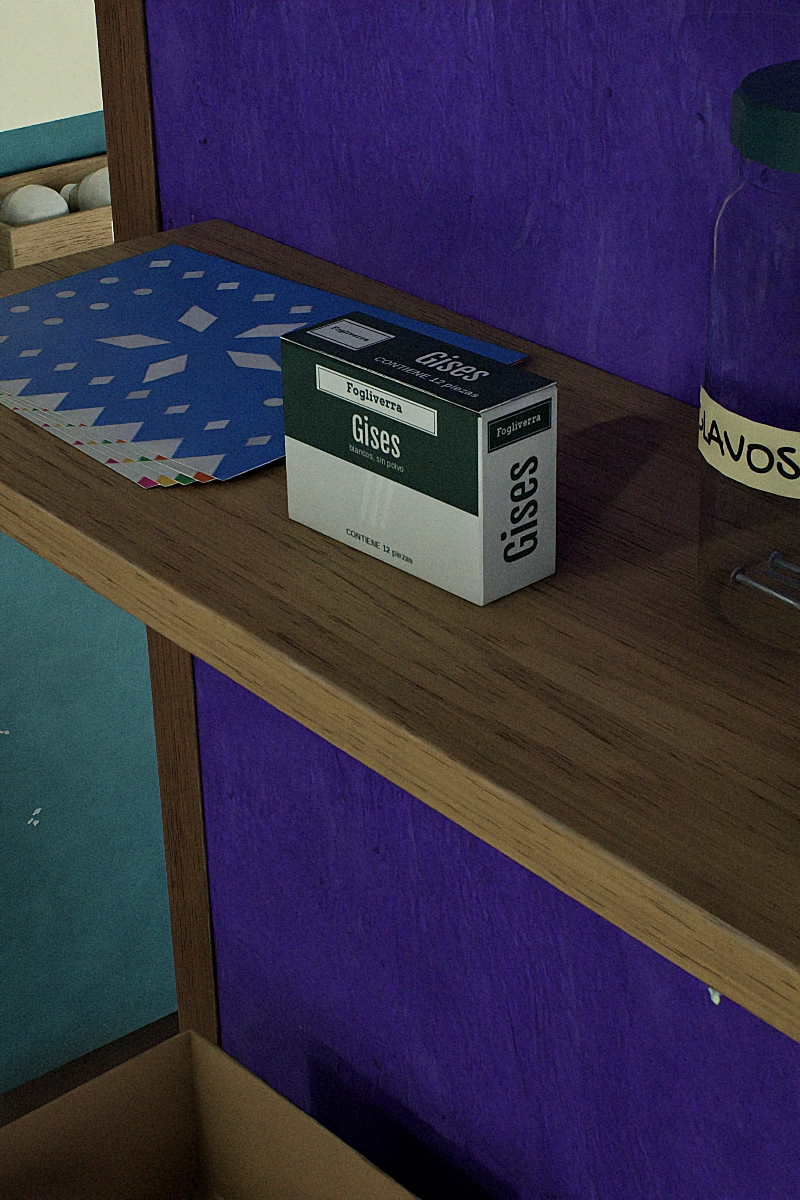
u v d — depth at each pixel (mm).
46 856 2492
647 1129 961
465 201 869
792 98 584
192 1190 1160
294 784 1111
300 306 890
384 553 691
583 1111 995
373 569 690
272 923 1173
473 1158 1083
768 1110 891
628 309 814
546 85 813
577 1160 1011
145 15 1006
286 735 1102
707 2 739
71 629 2406
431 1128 1106
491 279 871
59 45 2158
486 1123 1064
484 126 847
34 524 743
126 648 2462
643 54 769
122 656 2462
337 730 631
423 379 660
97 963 2595
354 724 623
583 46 791
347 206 930
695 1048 917
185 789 1198
